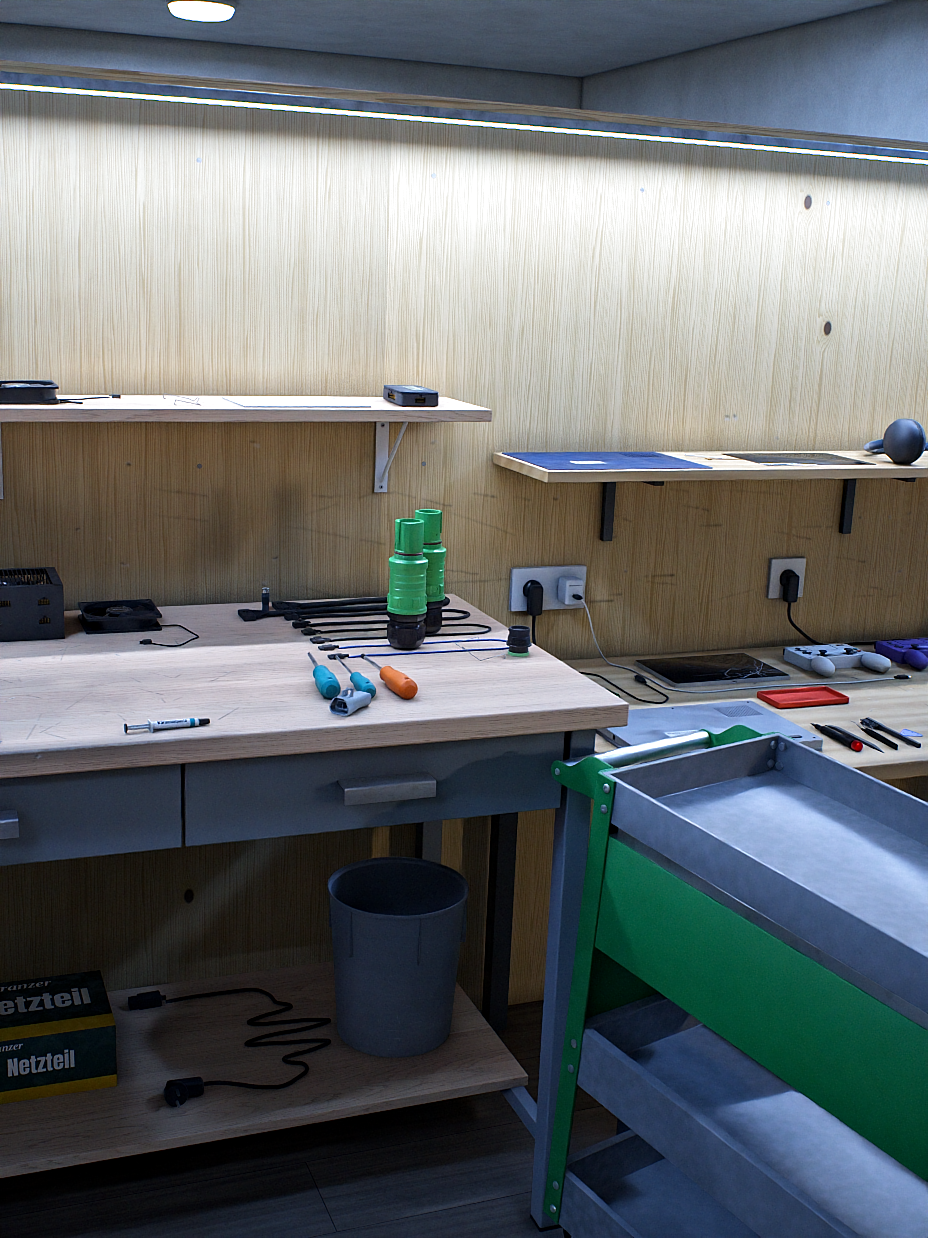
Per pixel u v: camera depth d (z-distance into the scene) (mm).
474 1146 2452
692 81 8156
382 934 2316
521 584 2697
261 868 2656
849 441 2900
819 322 2807
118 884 2562
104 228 2285
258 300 2401
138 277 2322
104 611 2320
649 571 2804
